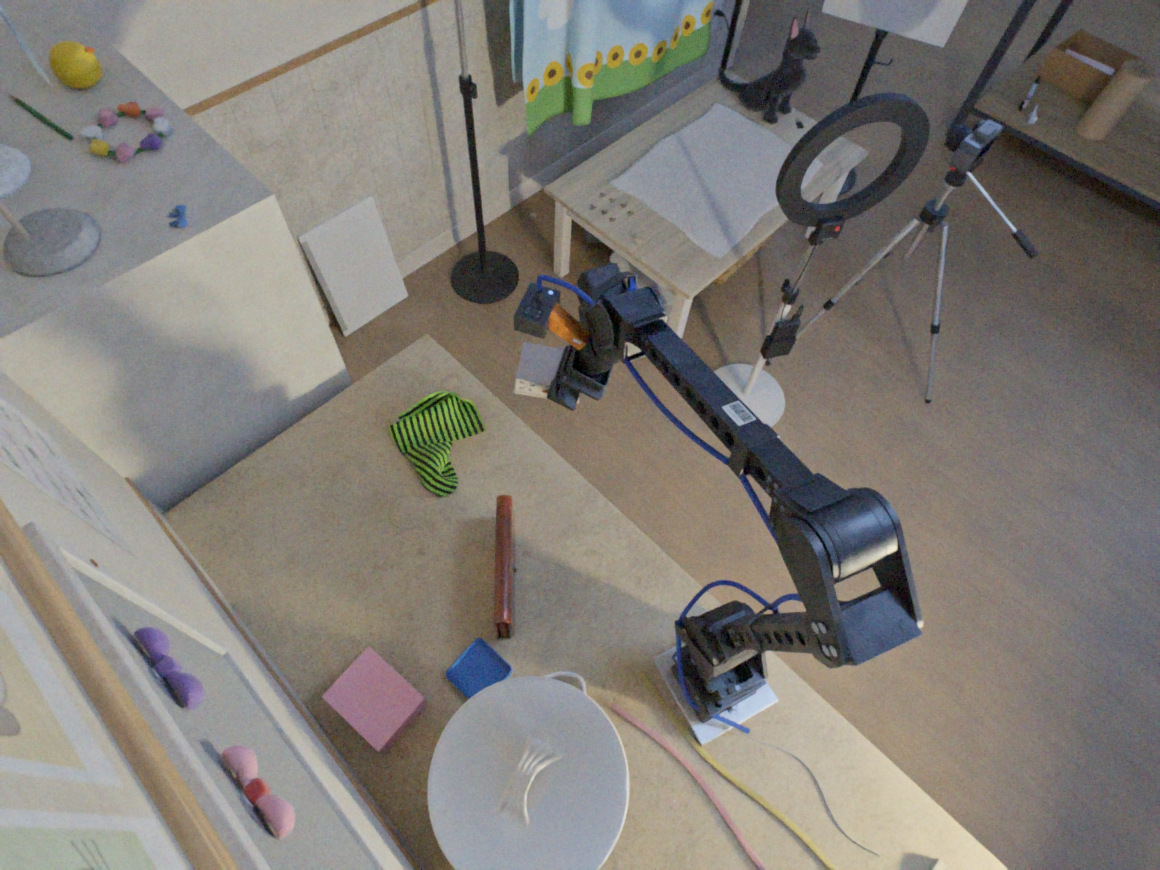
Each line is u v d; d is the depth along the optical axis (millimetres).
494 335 2388
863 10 2181
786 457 671
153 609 604
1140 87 2558
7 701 298
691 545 2027
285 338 1199
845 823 997
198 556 1164
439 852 965
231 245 1006
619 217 2155
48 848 250
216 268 1013
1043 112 2823
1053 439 2244
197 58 1559
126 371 1017
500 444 1287
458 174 2375
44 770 284
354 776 979
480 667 1085
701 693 1005
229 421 1231
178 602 795
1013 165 2902
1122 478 2181
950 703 1831
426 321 2409
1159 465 2208
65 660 381
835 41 3311
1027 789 1736
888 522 592
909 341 2427
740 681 1008
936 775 1745
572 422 2223
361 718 998
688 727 1054
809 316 2470
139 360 1020
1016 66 3246
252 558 1165
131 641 497
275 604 1128
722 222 2151
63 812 274
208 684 599
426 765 1018
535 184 2709
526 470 1262
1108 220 2753
